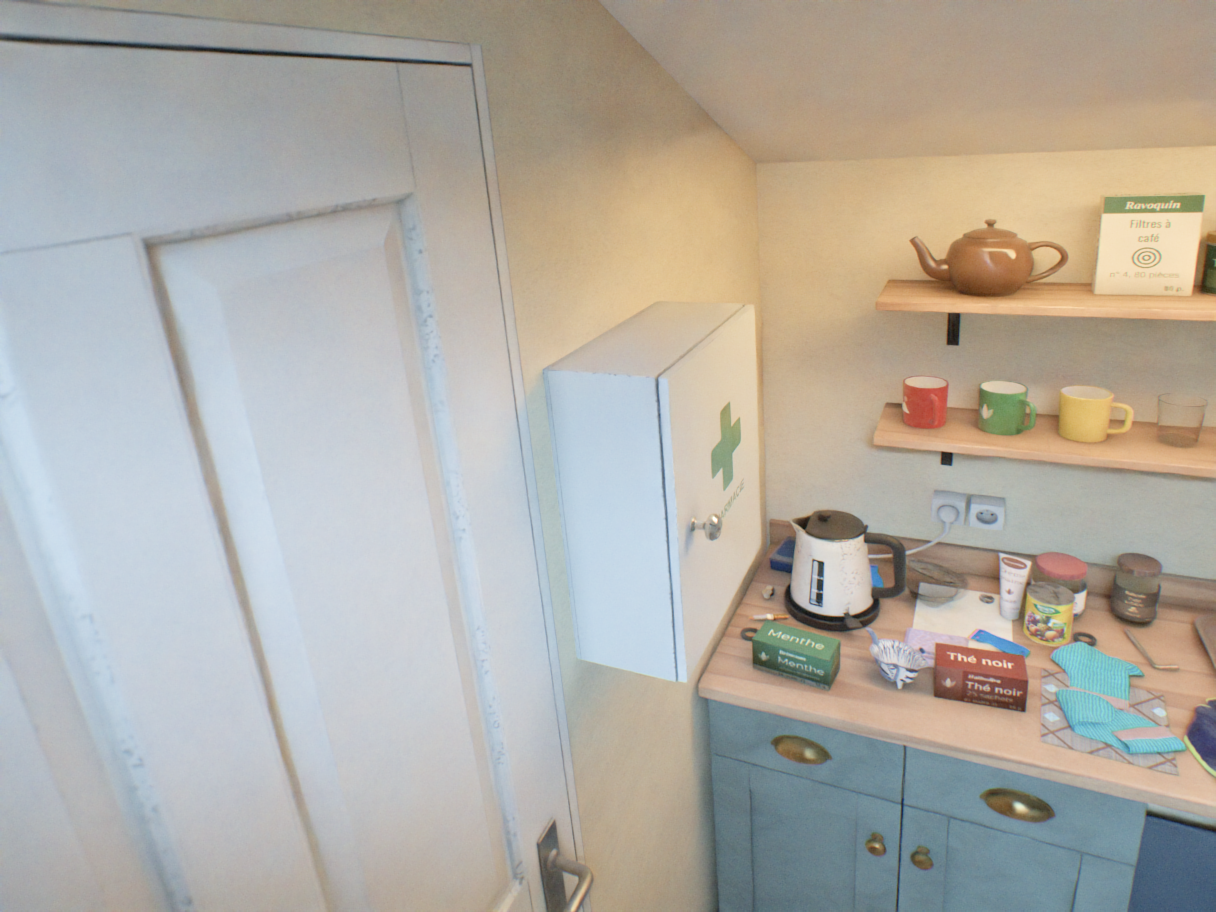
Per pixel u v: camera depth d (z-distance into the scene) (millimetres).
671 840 1366
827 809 1401
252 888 543
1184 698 1284
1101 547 1561
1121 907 1218
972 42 977
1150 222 1275
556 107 866
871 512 1744
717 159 1382
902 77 1106
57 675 427
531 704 888
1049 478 1562
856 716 1303
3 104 381
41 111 396
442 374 712
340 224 603
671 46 1061
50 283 406
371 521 641
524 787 884
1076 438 1391
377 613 653
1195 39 921
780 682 1397
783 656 1395
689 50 1070
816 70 1106
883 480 1709
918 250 1417
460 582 772
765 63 1095
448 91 695
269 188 528
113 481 441
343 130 585
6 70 381
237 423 522
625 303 1060
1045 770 1178
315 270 574
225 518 524
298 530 571
